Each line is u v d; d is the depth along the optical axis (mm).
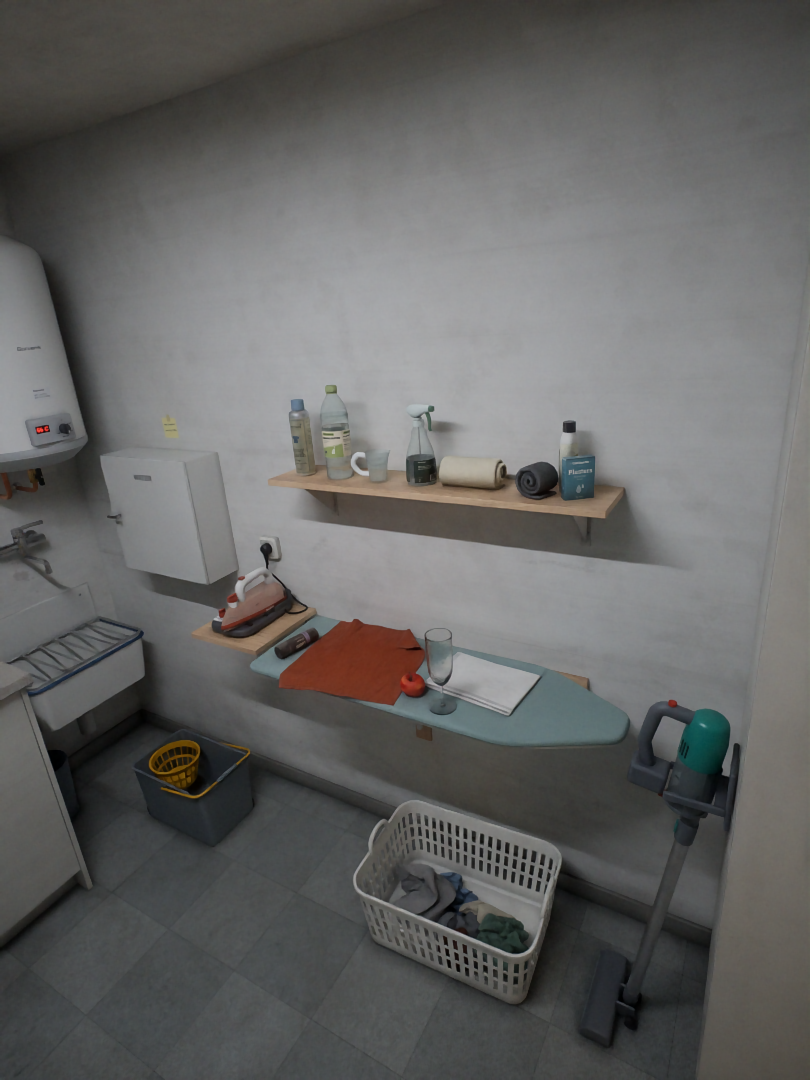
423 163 1498
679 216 1274
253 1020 1749
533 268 1453
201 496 2158
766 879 1110
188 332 2077
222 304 1962
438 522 1830
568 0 1245
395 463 1836
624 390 1443
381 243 1622
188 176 1860
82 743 2850
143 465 2180
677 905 1865
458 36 1366
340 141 1584
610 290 1386
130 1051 1696
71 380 2220
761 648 995
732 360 1313
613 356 1430
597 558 1618
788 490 884
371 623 2108
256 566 2307
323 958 1903
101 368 2369
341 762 2449
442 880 2024
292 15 1360
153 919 2070
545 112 1332
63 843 2088
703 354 1337
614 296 1386
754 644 1365
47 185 2178
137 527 2325
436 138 1463
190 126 1797
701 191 1241
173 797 2335
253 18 1360
